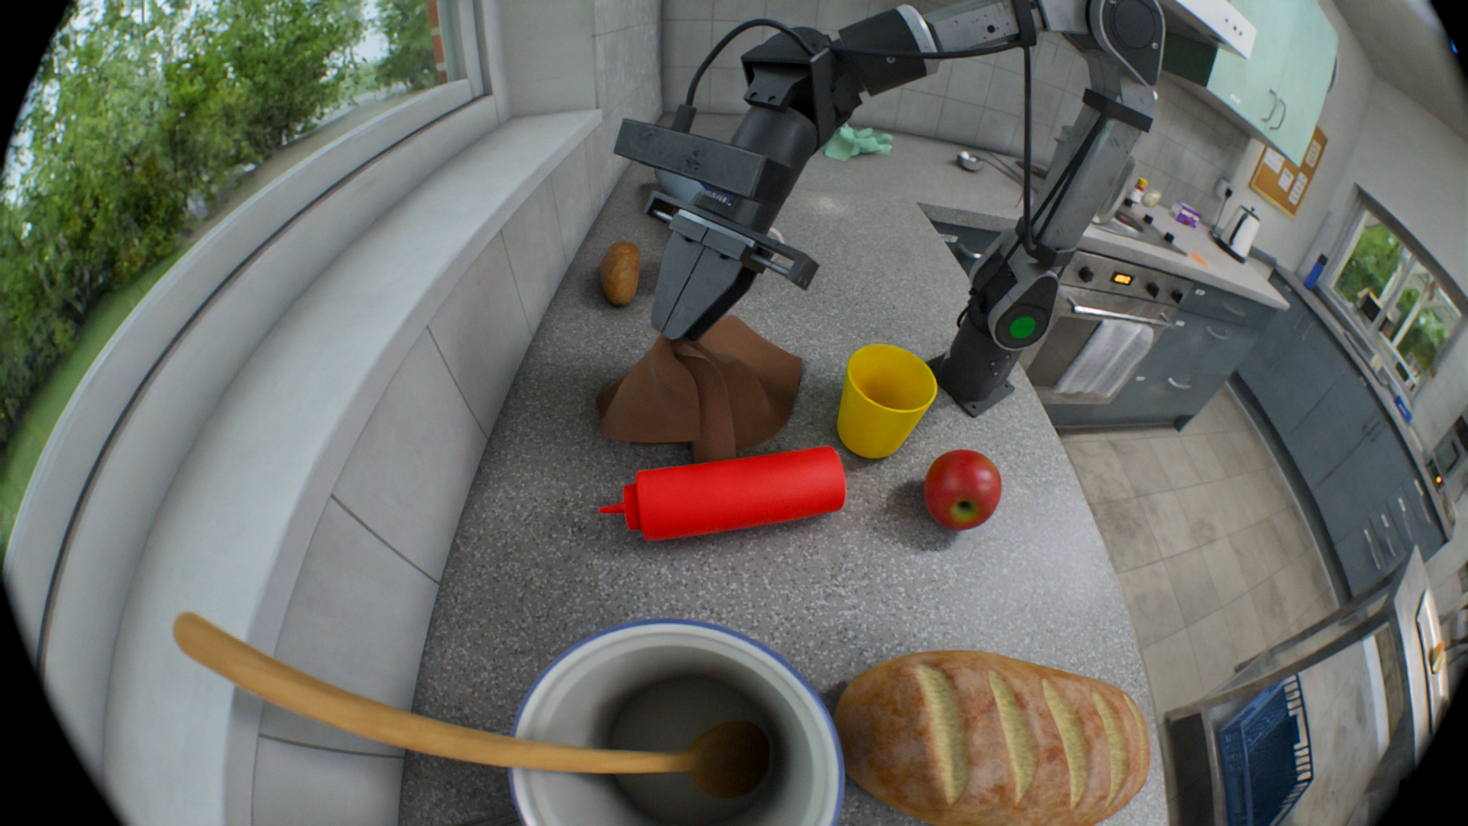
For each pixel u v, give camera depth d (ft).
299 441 0.581
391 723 0.248
